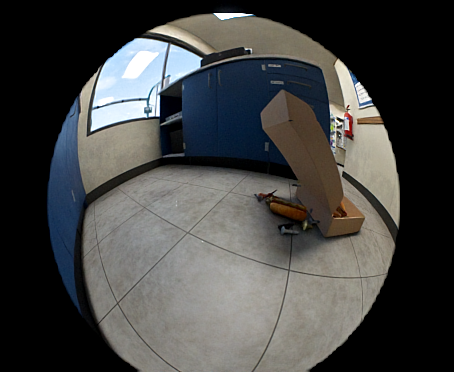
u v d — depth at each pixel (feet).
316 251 0.800
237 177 2.515
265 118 1.113
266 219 1.279
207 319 0.468
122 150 2.565
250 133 2.329
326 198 0.772
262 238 1.041
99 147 1.687
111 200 1.836
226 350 0.284
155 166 4.067
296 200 1.629
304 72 0.897
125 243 0.913
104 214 1.349
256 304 0.541
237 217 1.332
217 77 1.872
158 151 4.006
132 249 0.867
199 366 0.166
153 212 1.436
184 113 2.795
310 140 0.589
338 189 0.691
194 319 0.460
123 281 0.555
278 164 2.538
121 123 2.216
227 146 2.736
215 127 2.632
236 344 0.318
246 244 0.994
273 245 0.956
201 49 2.809
